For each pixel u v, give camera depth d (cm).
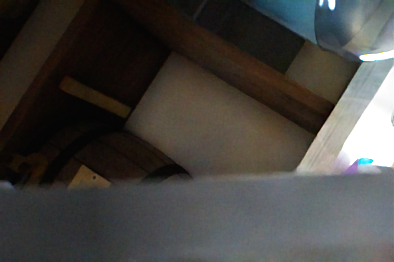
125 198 5.8
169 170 79.2
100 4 75.5
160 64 97.0
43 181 74.2
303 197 6.1
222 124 96.5
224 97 97.0
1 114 98.8
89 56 79.3
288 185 6.5
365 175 7.0
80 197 5.8
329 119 56.7
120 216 5.3
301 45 101.9
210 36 65.6
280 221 5.4
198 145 96.4
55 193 5.9
